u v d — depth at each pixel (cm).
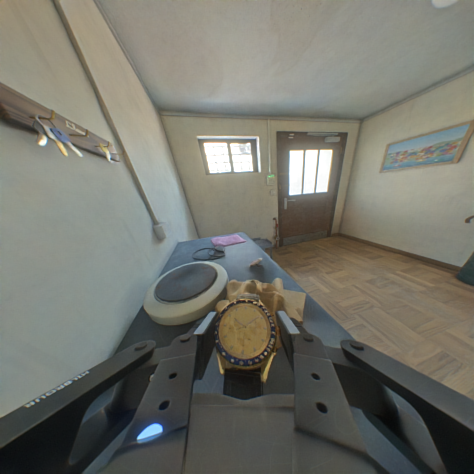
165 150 108.8
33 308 15.6
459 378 61.5
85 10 42.7
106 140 34.7
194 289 30.3
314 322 26.1
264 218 190.7
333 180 196.3
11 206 15.9
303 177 182.6
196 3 54.8
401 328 84.1
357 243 205.3
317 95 117.3
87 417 16.9
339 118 162.3
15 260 15.2
